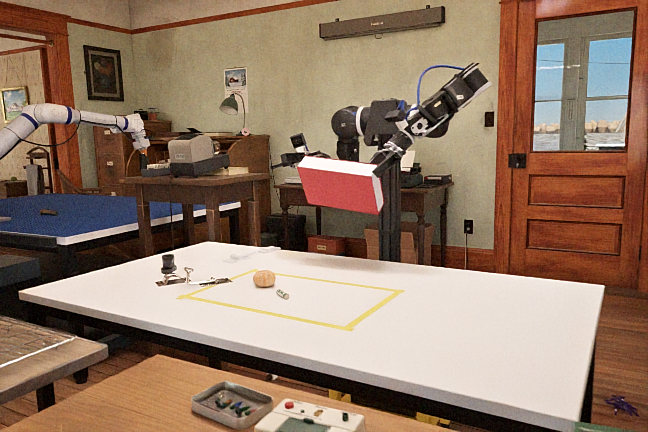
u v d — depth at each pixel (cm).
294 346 98.4
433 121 149.5
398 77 426.8
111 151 509.4
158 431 73.2
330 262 162.9
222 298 128.9
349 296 128.1
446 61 406.1
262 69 490.3
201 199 230.0
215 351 106.2
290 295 130.0
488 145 400.0
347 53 445.7
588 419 135.3
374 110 173.9
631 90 349.7
